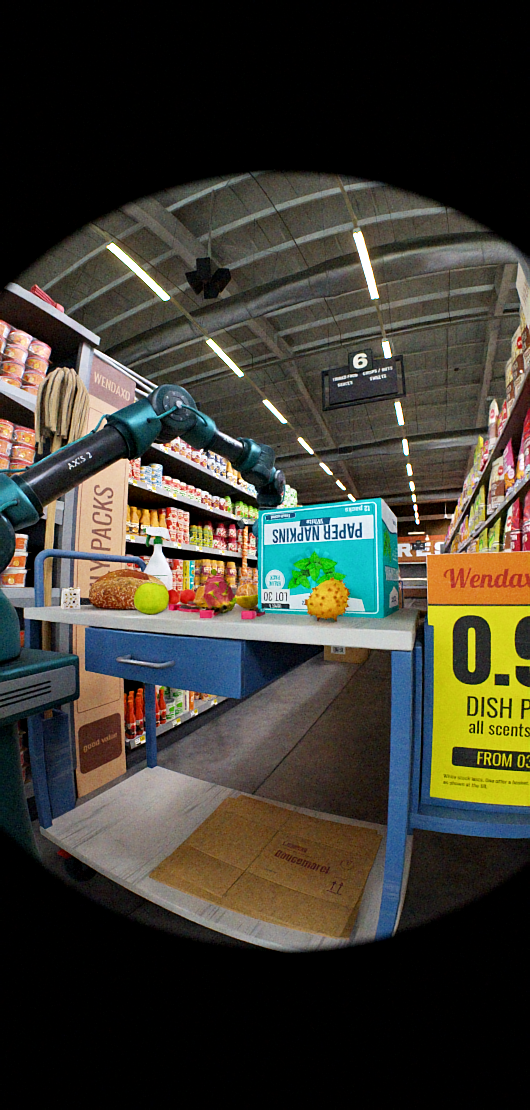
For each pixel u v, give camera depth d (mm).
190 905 638
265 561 814
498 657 518
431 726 545
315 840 863
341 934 551
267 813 986
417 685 529
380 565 694
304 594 763
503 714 507
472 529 3226
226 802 1051
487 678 522
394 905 464
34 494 516
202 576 2317
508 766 497
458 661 541
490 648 523
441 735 542
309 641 552
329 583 616
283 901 651
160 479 1967
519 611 510
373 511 707
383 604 686
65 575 1310
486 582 533
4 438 1122
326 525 750
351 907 626
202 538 2366
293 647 830
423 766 544
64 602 866
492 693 517
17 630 495
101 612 798
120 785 1123
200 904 644
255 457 861
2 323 1054
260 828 915
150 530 1171
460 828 483
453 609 550
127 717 1616
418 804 538
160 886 688
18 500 482
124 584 876
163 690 1848
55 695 503
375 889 691
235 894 669
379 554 696
